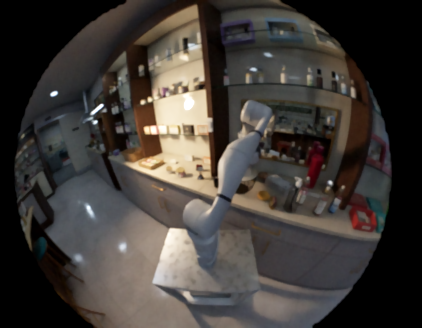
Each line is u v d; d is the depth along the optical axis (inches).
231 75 29.73
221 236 24.00
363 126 11.65
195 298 28.75
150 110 50.36
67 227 56.51
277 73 23.36
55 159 164.19
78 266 35.82
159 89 45.30
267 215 23.45
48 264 19.60
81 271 34.11
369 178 17.23
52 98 55.61
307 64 17.86
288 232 22.72
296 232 21.55
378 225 8.32
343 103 16.75
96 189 99.07
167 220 55.15
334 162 24.06
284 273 28.89
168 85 42.18
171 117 48.78
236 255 20.02
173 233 25.41
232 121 36.37
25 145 50.10
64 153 189.05
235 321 23.60
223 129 34.74
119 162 57.83
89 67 50.34
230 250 21.06
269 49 20.89
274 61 22.07
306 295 24.15
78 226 59.06
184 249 21.97
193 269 18.41
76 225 59.54
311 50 14.92
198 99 38.83
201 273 17.71
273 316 21.92
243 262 18.65
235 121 35.86
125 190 75.71
